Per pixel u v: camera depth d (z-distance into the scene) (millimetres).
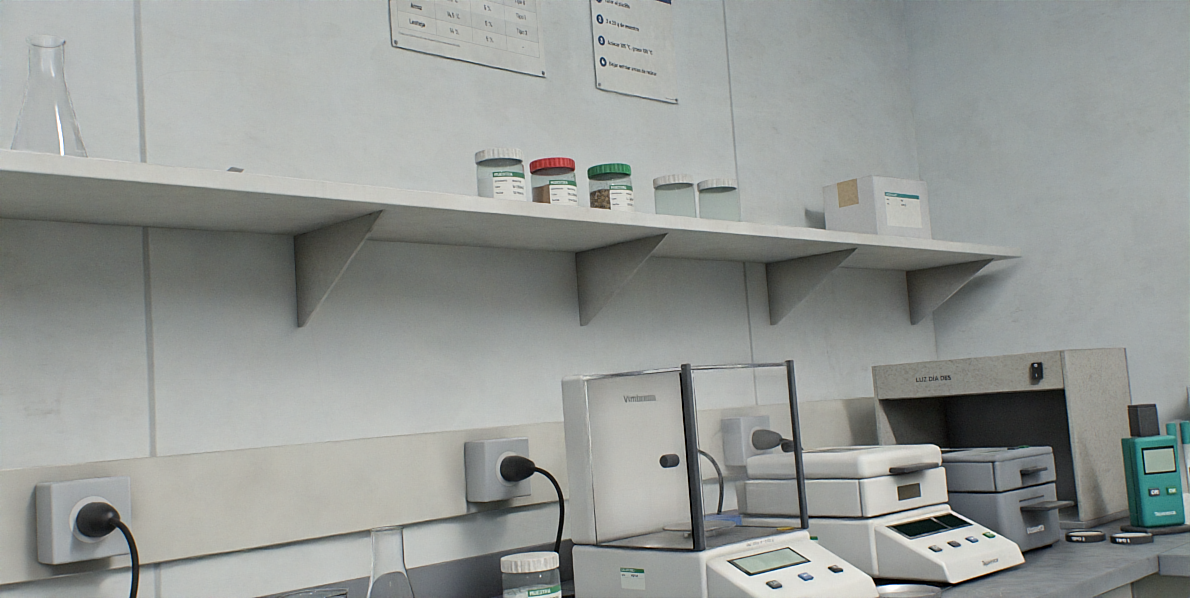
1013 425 2332
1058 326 2472
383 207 1380
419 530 1627
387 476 1584
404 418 1630
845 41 2553
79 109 1368
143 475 1356
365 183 1631
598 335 1917
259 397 1482
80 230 1352
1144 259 2351
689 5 2187
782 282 2226
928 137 2694
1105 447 2072
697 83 2177
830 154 2463
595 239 1764
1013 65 2553
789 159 2357
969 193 2620
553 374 1836
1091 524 1996
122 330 1372
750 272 2224
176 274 1426
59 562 1236
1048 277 2489
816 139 2433
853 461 1581
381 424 1603
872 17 2643
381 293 1628
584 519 1464
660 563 1370
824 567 1392
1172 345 2310
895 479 1618
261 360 1490
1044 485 1785
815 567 1385
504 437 1734
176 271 1426
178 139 1448
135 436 1369
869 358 2475
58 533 1238
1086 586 1486
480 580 1670
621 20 2041
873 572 1558
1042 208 2501
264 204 1314
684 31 2168
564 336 1863
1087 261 2431
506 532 1734
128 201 1247
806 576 1347
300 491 1491
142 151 1415
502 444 1668
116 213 1307
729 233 1807
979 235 2601
